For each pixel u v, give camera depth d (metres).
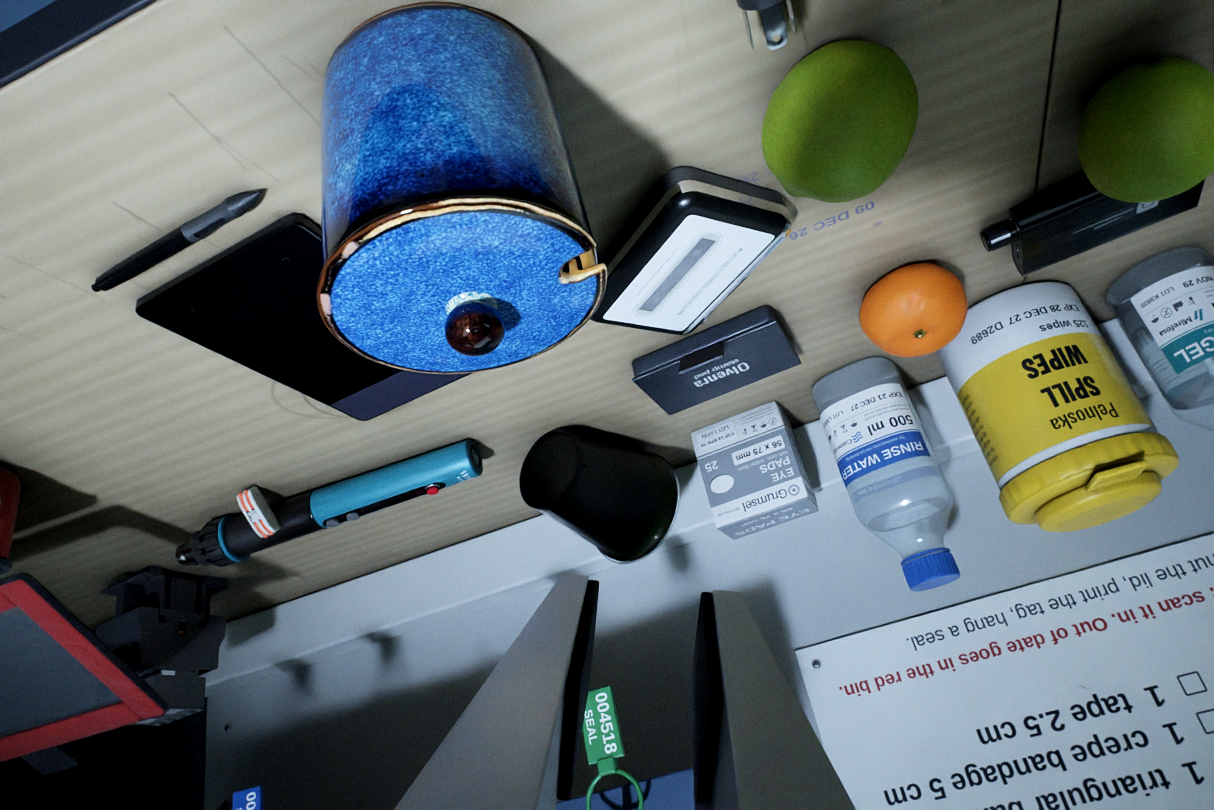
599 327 0.538
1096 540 0.656
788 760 0.099
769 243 0.452
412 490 0.626
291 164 0.371
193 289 0.417
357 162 0.281
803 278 0.537
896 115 0.346
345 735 0.822
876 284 0.546
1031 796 0.602
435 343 0.317
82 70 0.312
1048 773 0.604
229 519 0.653
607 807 0.510
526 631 0.123
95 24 0.300
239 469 0.603
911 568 0.597
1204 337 0.568
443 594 0.801
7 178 0.347
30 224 0.370
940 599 0.680
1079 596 0.642
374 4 0.313
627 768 0.714
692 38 0.357
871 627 0.690
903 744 0.644
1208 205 0.562
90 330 0.439
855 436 0.631
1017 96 0.430
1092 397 0.551
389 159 0.274
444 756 0.094
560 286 0.303
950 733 0.636
